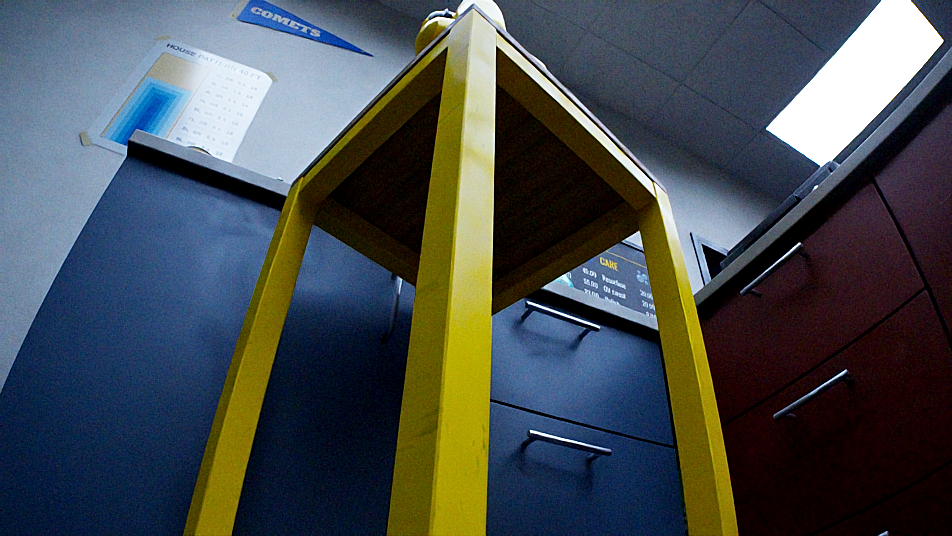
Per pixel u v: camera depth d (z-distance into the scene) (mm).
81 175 1511
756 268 1122
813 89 2911
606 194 828
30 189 1406
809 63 2796
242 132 1879
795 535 818
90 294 758
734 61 2857
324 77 2237
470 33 595
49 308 715
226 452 571
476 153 479
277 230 791
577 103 723
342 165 771
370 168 820
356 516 751
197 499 541
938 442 635
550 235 897
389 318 968
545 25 2820
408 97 688
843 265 914
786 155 3271
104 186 1528
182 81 1895
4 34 1647
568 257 878
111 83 1751
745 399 1038
